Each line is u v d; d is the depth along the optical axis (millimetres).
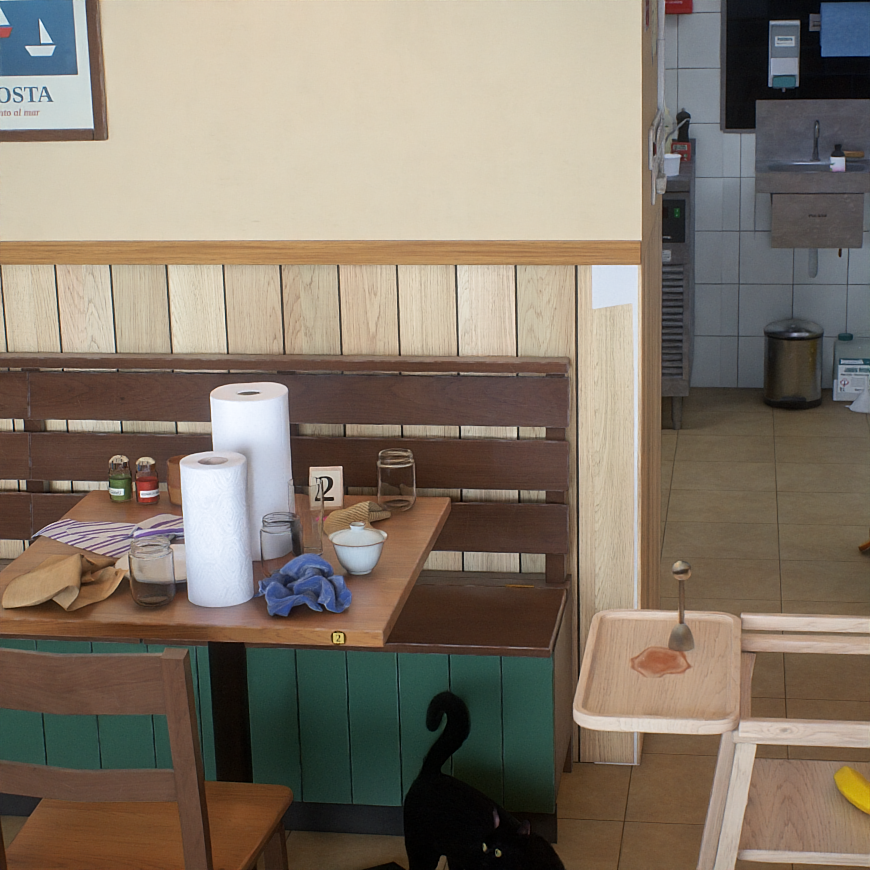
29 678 2598
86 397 4104
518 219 3902
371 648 3720
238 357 4024
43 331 4129
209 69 3921
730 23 7075
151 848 2875
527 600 3920
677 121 7122
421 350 4007
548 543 3977
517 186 3885
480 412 3971
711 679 2663
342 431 4081
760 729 2495
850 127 7093
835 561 5434
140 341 4100
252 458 3226
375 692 3776
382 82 3872
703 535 5692
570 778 4121
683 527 5771
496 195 3896
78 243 4045
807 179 6786
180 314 4069
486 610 3870
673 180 6563
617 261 3874
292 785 3858
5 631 3041
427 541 3353
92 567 3165
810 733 2485
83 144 4005
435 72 3850
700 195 7258
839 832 2644
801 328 7037
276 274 4013
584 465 4017
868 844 2607
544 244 3889
